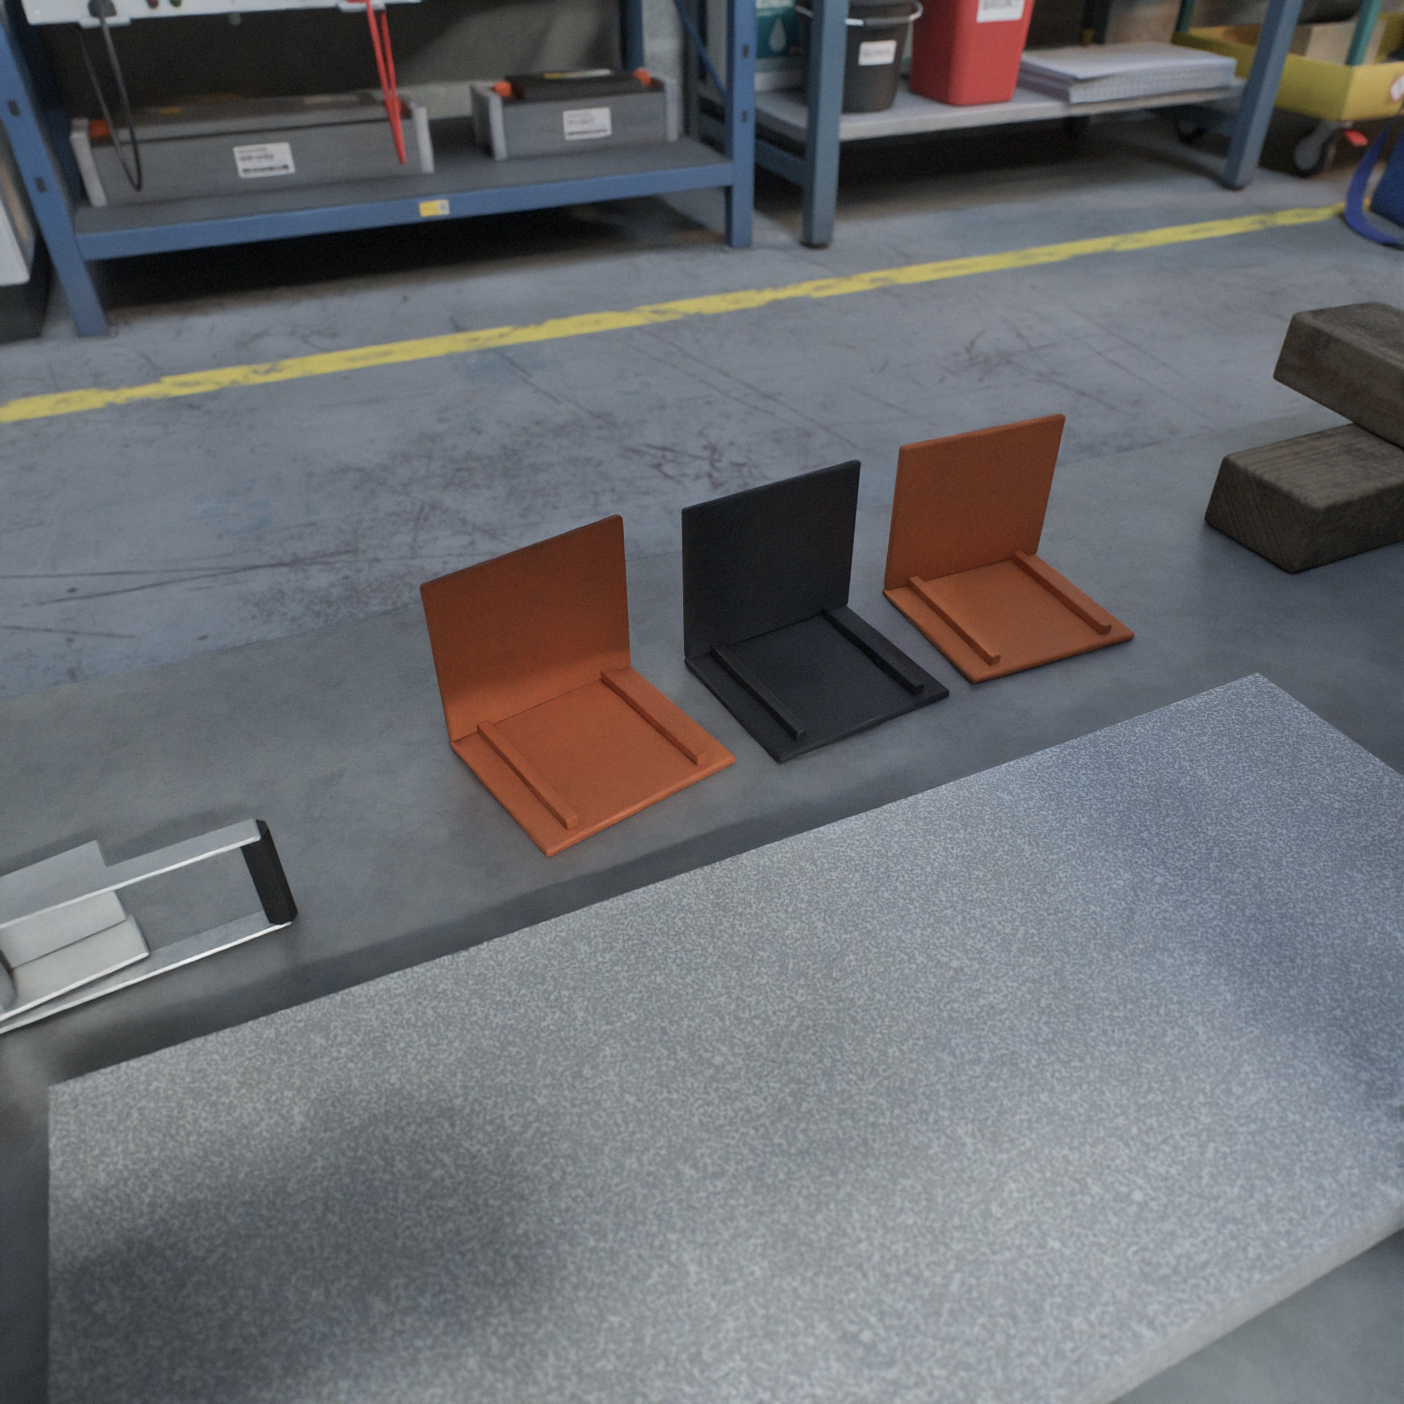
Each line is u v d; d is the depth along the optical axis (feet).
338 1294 0.973
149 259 6.822
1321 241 6.961
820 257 6.773
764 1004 1.211
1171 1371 1.017
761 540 1.778
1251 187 7.957
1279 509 2.046
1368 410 2.189
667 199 7.804
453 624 1.570
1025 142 9.069
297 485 4.515
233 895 1.472
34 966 1.358
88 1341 0.941
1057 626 1.915
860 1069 1.150
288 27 6.882
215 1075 1.142
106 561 4.064
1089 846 1.393
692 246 6.959
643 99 6.698
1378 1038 1.171
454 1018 1.199
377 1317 0.958
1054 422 1.924
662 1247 1.006
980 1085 1.135
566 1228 1.020
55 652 3.624
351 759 1.682
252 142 5.938
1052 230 7.176
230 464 4.665
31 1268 1.095
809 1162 1.070
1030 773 1.499
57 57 6.535
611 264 6.693
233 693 1.810
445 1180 1.055
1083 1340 0.945
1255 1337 1.039
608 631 1.761
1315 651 1.882
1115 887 1.339
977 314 5.993
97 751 1.700
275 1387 0.915
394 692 1.809
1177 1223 1.023
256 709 1.777
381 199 5.915
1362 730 1.720
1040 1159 1.072
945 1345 0.942
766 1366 0.929
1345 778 1.478
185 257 6.849
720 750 1.668
